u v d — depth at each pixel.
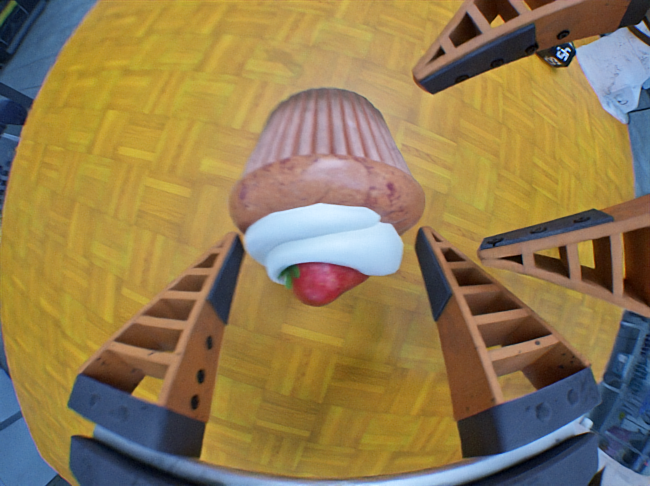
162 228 0.205
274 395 0.213
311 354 0.215
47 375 0.189
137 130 0.201
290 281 0.081
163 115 0.203
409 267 0.220
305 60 0.212
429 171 0.221
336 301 0.216
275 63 0.210
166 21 0.199
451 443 0.228
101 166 0.198
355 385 0.218
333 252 0.067
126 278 0.203
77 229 0.197
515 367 0.058
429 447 0.226
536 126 0.231
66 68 0.186
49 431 0.184
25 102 0.266
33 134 0.184
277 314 0.213
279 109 0.084
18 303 0.185
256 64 0.209
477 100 0.224
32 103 0.293
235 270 0.093
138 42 0.197
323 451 0.217
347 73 0.215
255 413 0.212
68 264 0.196
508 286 0.228
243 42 0.207
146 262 0.204
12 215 0.183
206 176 0.208
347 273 0.080
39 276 0.191
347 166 0.061
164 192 0.205
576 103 0.239
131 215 0.203
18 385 0.178
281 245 0.075
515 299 0.062
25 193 0.186
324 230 0.066
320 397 0.216
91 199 0.198
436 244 0.086
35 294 0.190
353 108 0.079
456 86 0.222
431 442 0.226
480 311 0.075
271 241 0.071
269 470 0.214
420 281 0.221
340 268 0.077
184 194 0.206
